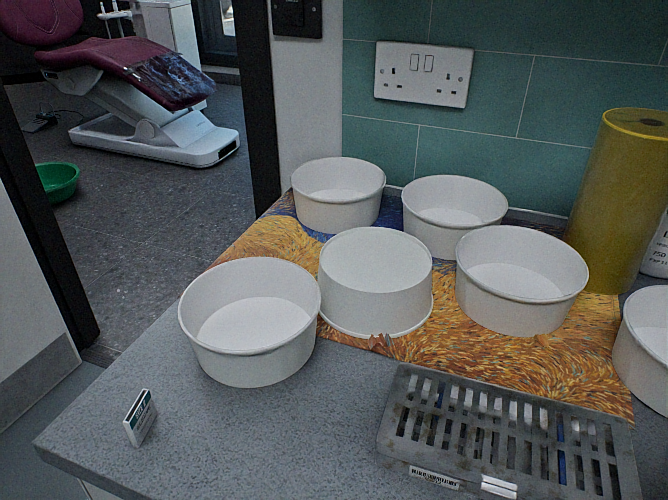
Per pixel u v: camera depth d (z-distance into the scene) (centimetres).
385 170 83.9
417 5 67.9
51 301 152.5
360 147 83.3
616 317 57.4
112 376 50.2
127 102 306.8
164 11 316.6
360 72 76.2
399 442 40.2
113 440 44.0
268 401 47.6
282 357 47.3
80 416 46.2
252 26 78.5
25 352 148.1
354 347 53.5
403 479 41.0
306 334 48.5
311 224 72.7
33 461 140.3
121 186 283.0
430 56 70.0
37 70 450.6
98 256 224.8
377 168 76.8
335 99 81.0
